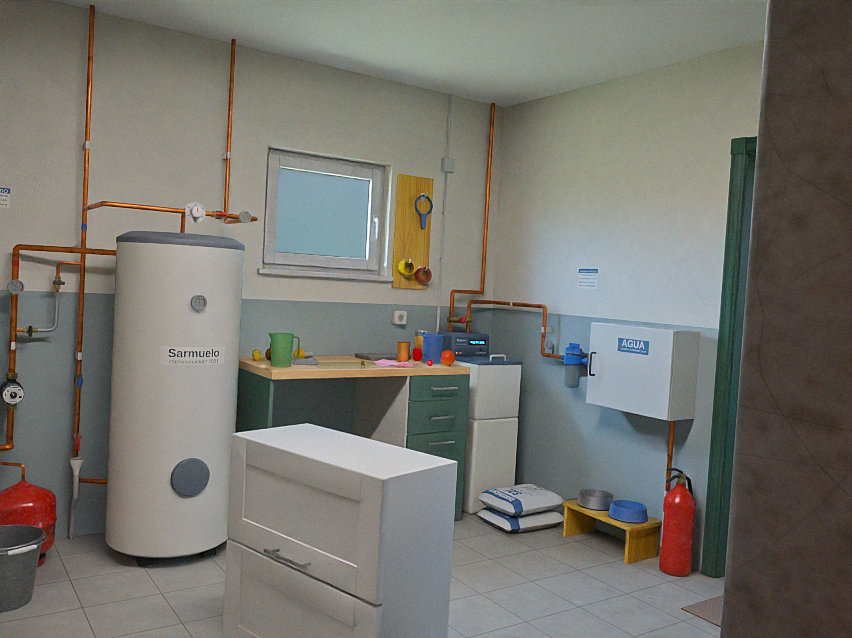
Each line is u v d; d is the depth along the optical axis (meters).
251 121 4.011
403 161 4.564
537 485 4.622
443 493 2.378
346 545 2.267
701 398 3.663
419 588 2.321
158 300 3.221
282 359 3.698
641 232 3.996
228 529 2.665
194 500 3.320
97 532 3.708
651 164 3.951
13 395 3.289
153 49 3.706
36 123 3.440
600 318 4.224
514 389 4.466
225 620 2.674
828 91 0.135
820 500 0.134
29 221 3.450
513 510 3.996
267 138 4.068
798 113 0.139
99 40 3.566
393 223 4.553
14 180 3.406
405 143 4.563
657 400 3.631
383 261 4.578
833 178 0.134
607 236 4.195
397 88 4.506
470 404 4.360
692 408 3.683
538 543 3.921
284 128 4.119
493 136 4.942
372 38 3.718
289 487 2.450
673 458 3.791
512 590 3.291
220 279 3.338
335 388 4.403
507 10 3.242
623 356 3.814
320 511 2.347
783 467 0.140
